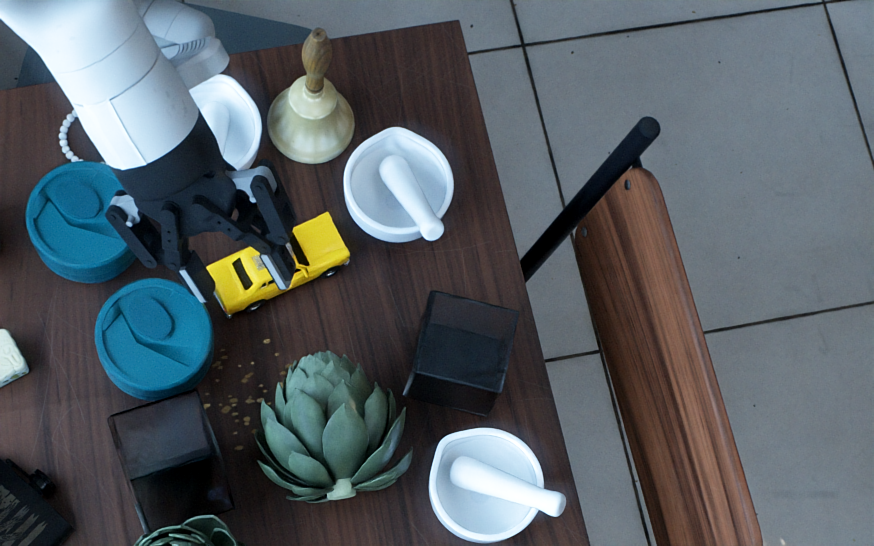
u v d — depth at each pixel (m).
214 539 1.115
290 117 1.221
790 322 2.073
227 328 1.212
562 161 2.097
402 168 1.210
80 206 1.159
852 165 2.139
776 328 2.069
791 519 2.008
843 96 2.163
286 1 2.114
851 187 2.130
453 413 1.214
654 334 1.234
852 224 2.117
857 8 2.200
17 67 2.053
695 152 2.120
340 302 1.226
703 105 2.138
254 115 1.204
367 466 1.105
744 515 1.143
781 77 2.161
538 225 2.071
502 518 1.183
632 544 1.979
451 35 1.292
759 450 2.026
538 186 2.085
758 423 2.035
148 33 0.877
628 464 2.004
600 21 2.154
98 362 1.196
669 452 1.245
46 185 1.164
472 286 1.240
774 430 2.035
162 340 1.142
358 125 1.264
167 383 1.132
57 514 1.144
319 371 1.119
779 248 2.098
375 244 1.241
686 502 1.231
